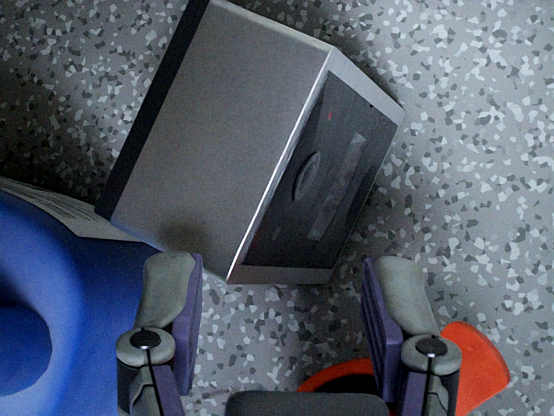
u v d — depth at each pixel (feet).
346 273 1.278
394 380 0.757
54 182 1.410
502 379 1.048
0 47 1.460
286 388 1.283
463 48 1.268
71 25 1.431
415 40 1.287
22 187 1.263
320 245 1.152
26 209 1.093
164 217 0.944
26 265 1.043
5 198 1.099
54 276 1.046
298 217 1.018
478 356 1.059
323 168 1.021
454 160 1.255
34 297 1.040
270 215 0.943
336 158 1.050
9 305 1.029
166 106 0.957
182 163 0.945
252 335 1.304
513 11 1.256
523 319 1.210
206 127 0.943
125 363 0.728
